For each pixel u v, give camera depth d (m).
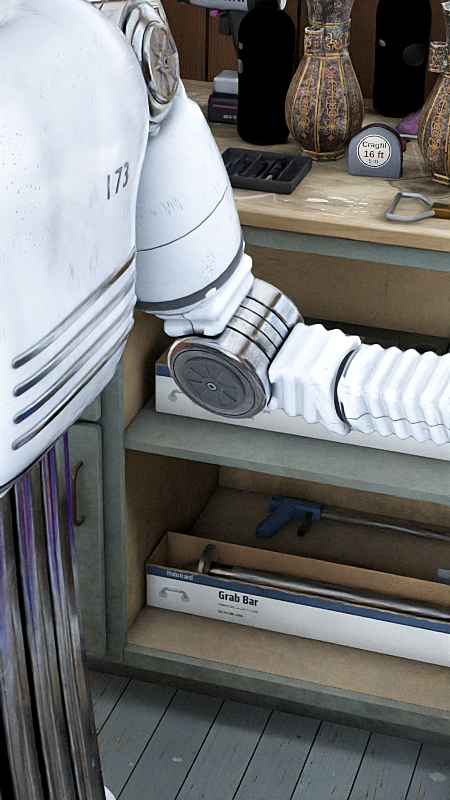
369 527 2.733
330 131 2.104
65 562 1.091
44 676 1.074
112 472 2.250
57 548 1.071
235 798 2.275
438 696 2.311
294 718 2.442
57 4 0.920
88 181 0.904
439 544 2.687
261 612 2.439
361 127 2.140
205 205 1.133
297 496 2.812
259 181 2.026
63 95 0.868
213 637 2.433
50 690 1.087
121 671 2.522
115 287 0.976
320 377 1.202
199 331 1.214
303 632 2.431
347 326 2.606
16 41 0.856
